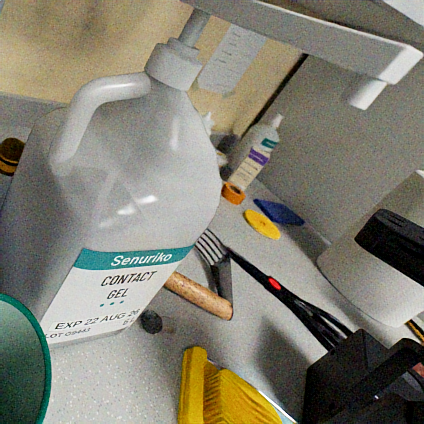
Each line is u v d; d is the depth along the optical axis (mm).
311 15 804
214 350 386
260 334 433
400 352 256
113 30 640
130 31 654
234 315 443
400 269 219
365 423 212
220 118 904
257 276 520
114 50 666
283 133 873
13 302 237
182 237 276
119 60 683
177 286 424
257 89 890
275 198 830
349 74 769
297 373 405
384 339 522
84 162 277
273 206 761
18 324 238
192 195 259
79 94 263
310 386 383
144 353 350
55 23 592
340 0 545
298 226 742
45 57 622
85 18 606
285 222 719
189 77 265
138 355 346
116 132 288
